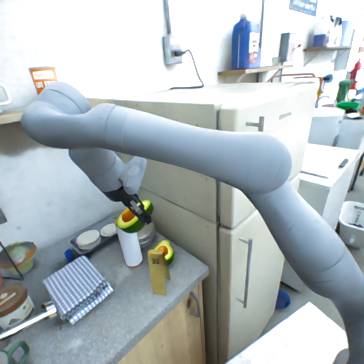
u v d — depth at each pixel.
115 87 0.966
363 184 2.916
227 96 0.622
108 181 0.433
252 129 0.570
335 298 0.366
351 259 0.349
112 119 0.309
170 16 1.050
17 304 0.606
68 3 0.763
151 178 0.880
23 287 0.645
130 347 0.589
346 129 2.564
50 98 0.313
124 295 0.698
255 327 1.225
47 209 0.916
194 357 1.019
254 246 0.837
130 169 0.449
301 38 2.049
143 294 0.696
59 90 0.324
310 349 0.656
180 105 0.614
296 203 0.366
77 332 0.609
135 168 0.446
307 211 0.361
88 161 0.387
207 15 1.203
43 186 0.880
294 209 0.362
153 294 0.693
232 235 0.677
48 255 0.888
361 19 3.085
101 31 0.861
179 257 0.821
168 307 0.664
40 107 0.302
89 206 1.046
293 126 0.760
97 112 0.311
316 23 2.177
